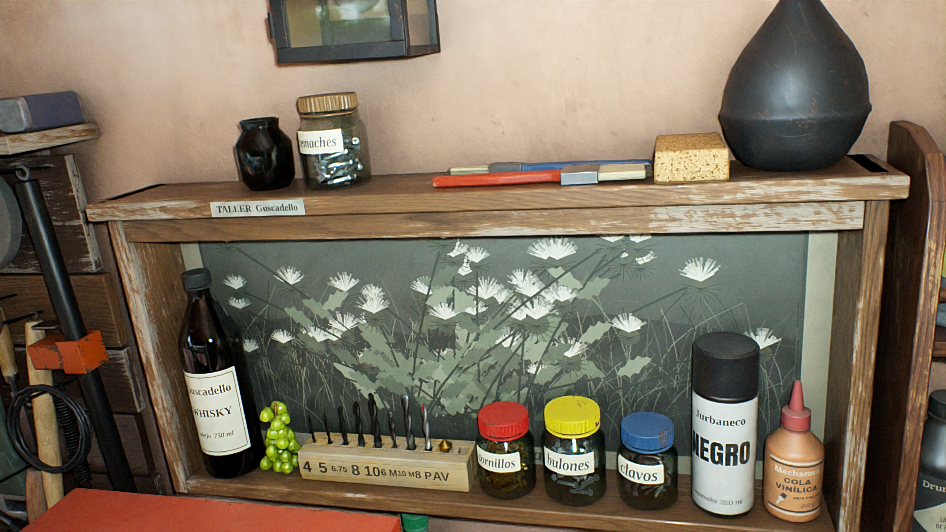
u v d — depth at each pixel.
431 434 0.898
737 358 0.688
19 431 0.929
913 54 0.649
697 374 0.719
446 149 0.786
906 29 0.644
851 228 0.615
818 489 0.723
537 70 0.735
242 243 0.878
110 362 0.963
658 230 0.656
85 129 0.868
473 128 0.771
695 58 0.695
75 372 0.908
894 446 0.660
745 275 0.739
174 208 0.758
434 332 0.851
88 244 0.910
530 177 0.675
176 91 0.846
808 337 0.743
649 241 0.752
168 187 0.854
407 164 0.803
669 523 0.752
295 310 0.890
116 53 0.849
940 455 0.672
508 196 0.663
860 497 0.690
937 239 0.577
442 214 0.704
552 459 0.778
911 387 0.619
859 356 0.647
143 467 1.011
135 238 0.805
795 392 0.712
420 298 0.841
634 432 0.755
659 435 0.746
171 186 0.860
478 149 0.777
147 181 0.896
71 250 0.918
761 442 0.793
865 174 0.594
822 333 0.738
